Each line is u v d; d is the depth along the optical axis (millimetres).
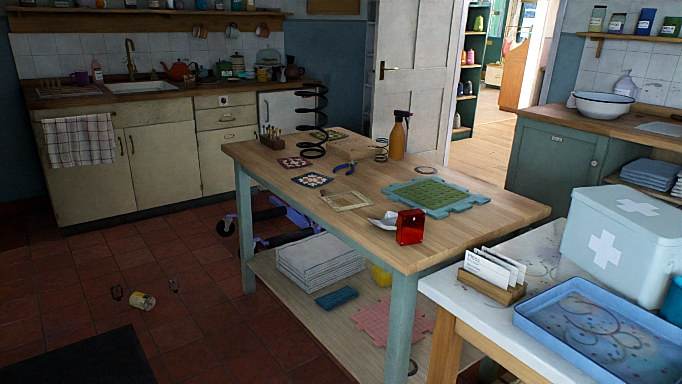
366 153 2010
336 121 4634
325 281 2148
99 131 2749
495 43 9677
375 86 3544
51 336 2093
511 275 1082
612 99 2748
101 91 2849
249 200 2228
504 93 7020
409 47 3619
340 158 1996
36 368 1904
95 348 2023
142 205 3122
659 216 1098
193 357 1997
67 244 2872
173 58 3478
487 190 1697
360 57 4539
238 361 1985
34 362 1935
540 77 6574
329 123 4590
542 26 6193
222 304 2353
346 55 4431
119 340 2073
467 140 5445
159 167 3103
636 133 2341
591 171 2542
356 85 4629
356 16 4346
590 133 2503
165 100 2977
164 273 2605
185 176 3236
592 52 3011
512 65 6807
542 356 917
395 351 1391
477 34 5151
